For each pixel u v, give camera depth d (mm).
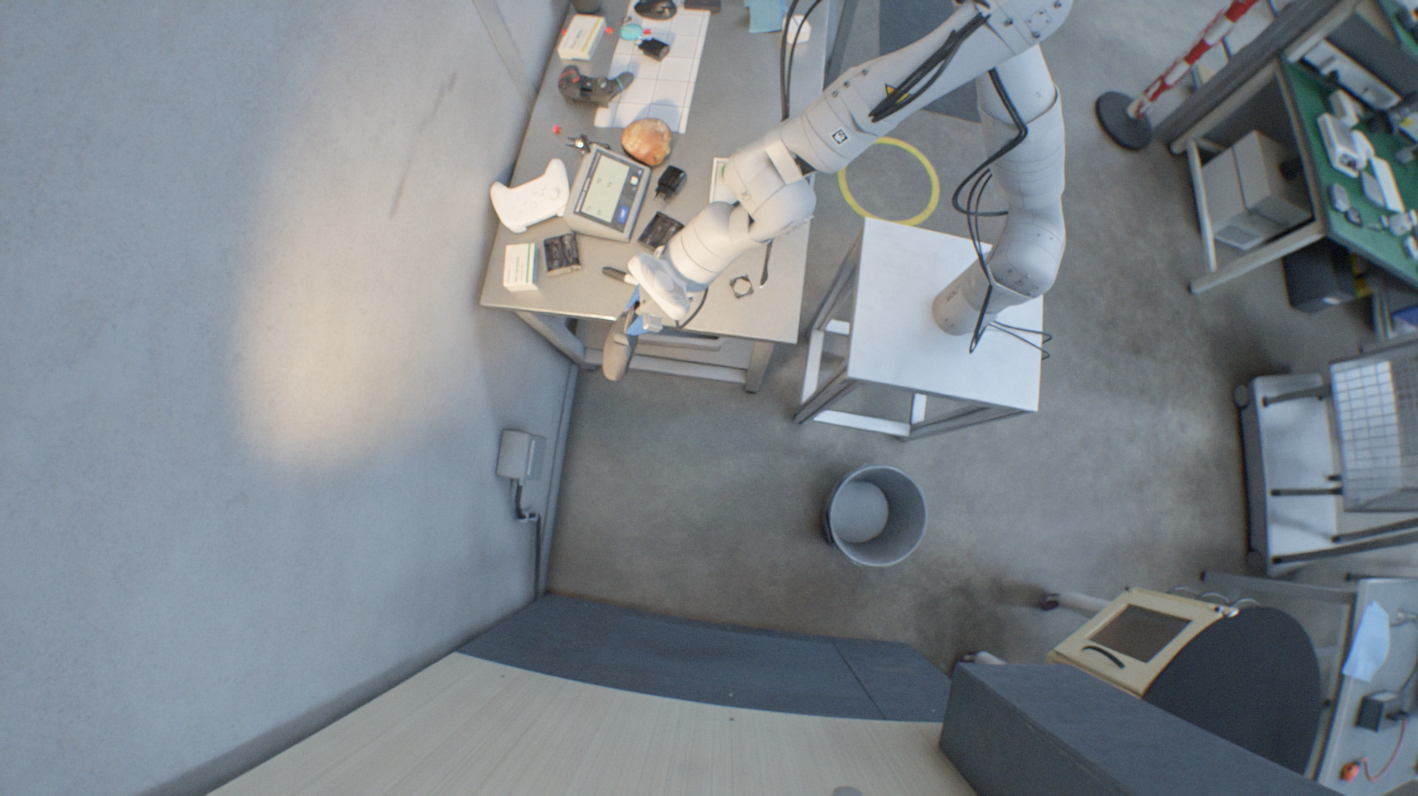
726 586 1709
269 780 422
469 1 748
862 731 895
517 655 1040
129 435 340
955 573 1702
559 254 1017
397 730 629
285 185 493
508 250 985
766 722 906
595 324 1640
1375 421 1225
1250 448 1655
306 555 612
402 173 713
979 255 738
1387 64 943
